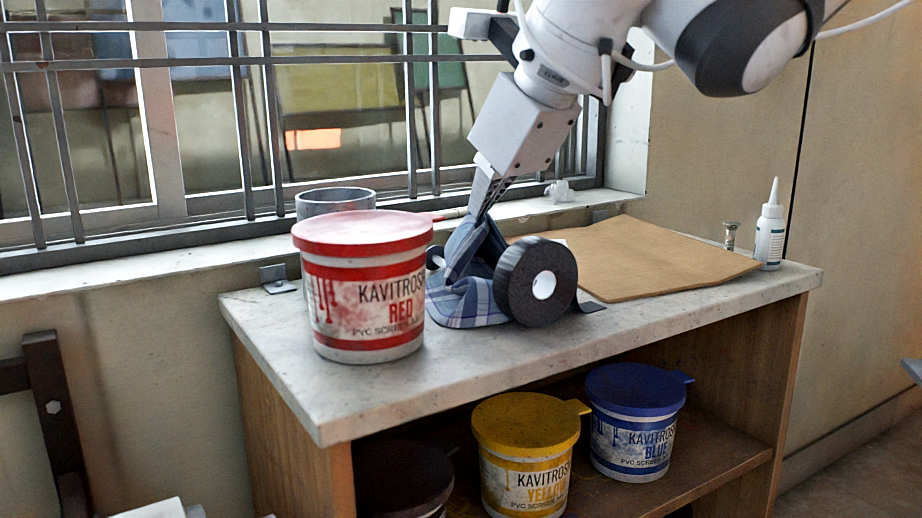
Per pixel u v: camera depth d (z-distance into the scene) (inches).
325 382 20.34
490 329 24.25
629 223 37.45
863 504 59.93
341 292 20.59
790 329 31.47
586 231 37.19
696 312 25.91
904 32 54.79
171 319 28.20
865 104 53.99
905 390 72.79
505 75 23.66
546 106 23.18
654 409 28.94
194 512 19.97
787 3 19.38
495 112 24.27
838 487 62.52
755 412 33.96
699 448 33.35
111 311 26.81
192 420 29.77
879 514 58.48
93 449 27.70
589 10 20.49
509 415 28.69
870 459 66.80
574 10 20.64
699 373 36.80
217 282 28.89
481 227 27.18
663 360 39.01
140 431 28.61
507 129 24.00
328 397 19.42
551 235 36.59
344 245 19.78
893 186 60.04
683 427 35.32
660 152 41.95
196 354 29.15
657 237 34.67
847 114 52.83
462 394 20.46
